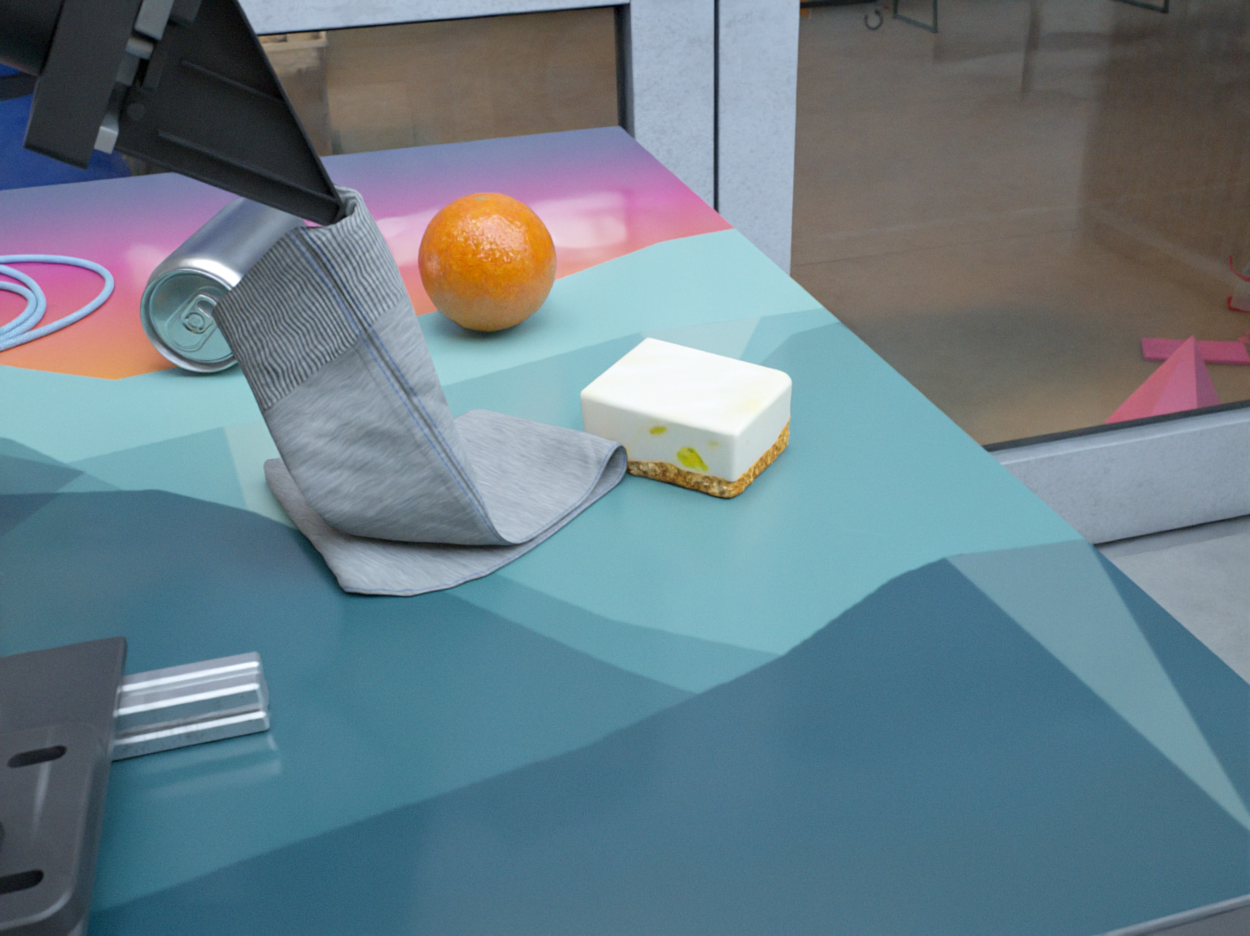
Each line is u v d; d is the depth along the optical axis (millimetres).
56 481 559
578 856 352
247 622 458
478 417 568
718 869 345
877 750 385
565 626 448
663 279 756
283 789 380
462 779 381
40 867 308
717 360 560
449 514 472
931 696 406
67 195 970
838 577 468
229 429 599
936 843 351
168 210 924
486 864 350
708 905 334
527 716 405
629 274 766
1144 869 340
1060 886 335
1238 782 367
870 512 509
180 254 633
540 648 437
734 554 485
